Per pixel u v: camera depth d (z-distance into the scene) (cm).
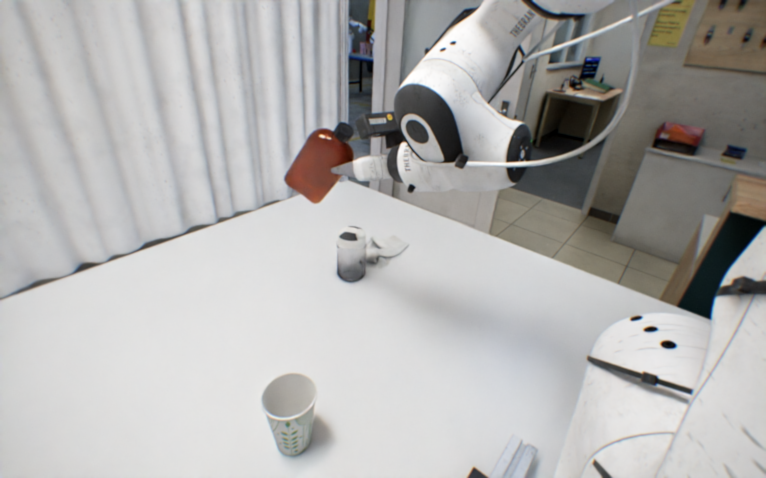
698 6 256.5
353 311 87.7
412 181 54.9
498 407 68.3
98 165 89.4
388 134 59.4
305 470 56.7
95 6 80.5
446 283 99.5
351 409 65.9
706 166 251.7
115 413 62.4
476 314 89.7
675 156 259.2
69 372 68.4
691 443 14.2
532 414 67.6
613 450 19.8
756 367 13.0
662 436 18.6
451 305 91.9
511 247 118.0
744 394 13.1
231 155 116.9
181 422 61.8
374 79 265.7
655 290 253.6
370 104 714.2
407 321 86.0
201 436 60.0
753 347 13.2
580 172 454.9
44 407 62.4
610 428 21.0
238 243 109.2
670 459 14.7
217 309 85.1
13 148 76.8
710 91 267.9
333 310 87.5
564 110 575.4
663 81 282.0
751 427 12.7
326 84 135.7
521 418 66.7
